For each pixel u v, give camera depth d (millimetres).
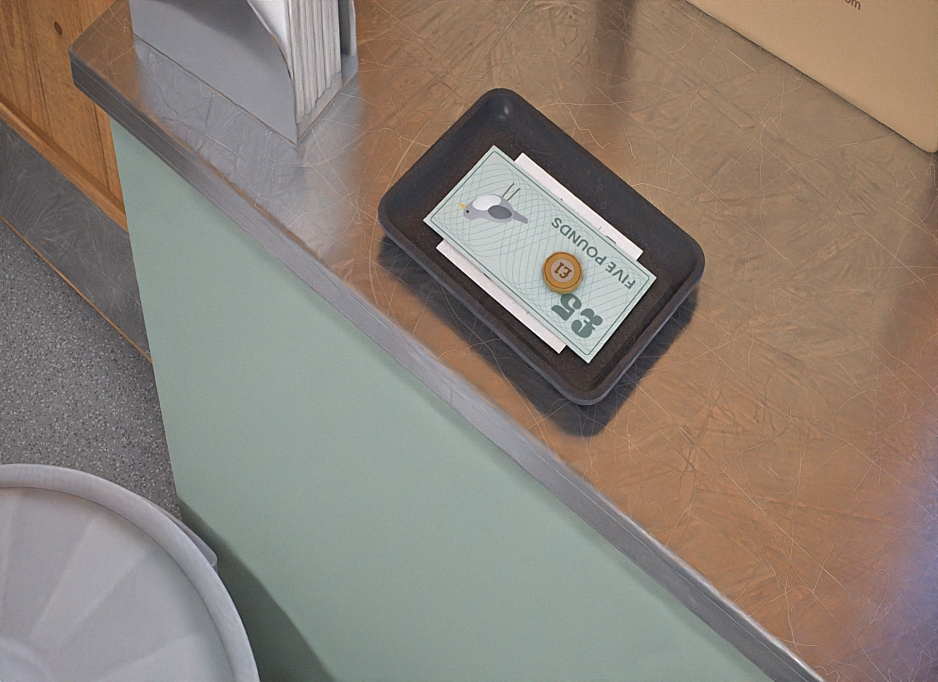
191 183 994
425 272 929
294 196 956
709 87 1008
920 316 922
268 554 1300
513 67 1012
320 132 981
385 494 1091
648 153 979
